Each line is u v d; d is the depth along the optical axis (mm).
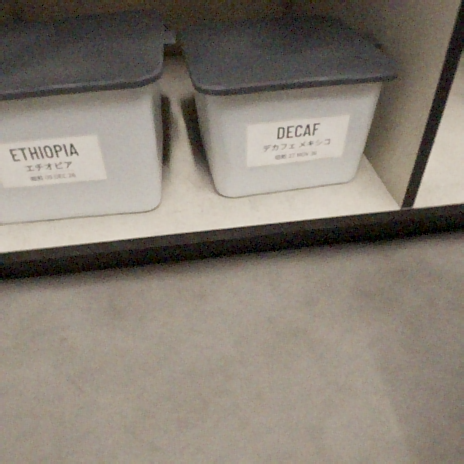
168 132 659
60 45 466
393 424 420
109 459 403
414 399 439
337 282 560
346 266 580
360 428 419
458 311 519
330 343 494
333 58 465
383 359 475
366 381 457
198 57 474
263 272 577
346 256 594
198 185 557
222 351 490
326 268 579
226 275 575
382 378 458
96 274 581
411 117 462
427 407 431
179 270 583
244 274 575
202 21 869
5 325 521
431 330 501
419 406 433
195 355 487
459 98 730
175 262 594
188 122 680
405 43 453
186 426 427
